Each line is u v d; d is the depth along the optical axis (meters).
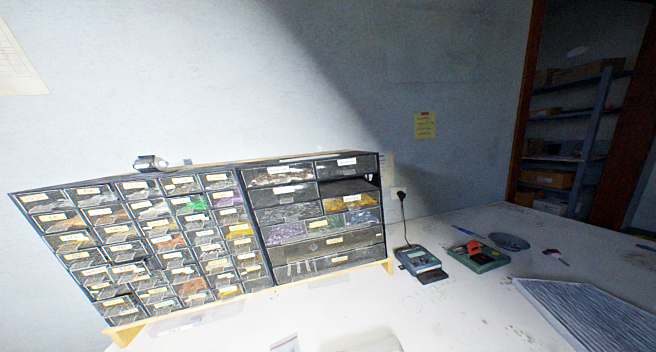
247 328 0.400
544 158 1.535
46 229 0.301
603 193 1.381
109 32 0.462
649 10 1.176
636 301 0.382
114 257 0.335
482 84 0.767
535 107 1.819
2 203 0.498
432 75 0.702
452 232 0.704
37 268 0.557
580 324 0.331
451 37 0.681
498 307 0.396
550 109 1.517
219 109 0.563
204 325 0.416
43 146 0.488
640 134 1.181
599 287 0.421
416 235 0.706
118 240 0.328
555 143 1.632
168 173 0.350
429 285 0.469
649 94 1.123
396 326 0.375
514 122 0.864
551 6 1.501
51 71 0.455
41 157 0.493
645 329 0.313
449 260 0.553
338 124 0.664
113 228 0.318
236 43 0.530
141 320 0.372
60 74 0.460
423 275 0.489
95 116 0.497
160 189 0.319
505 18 0.714
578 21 1.454
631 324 0.323
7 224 0.512
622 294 0.399
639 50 1.237
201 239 0.366
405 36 0.640
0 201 0.496
